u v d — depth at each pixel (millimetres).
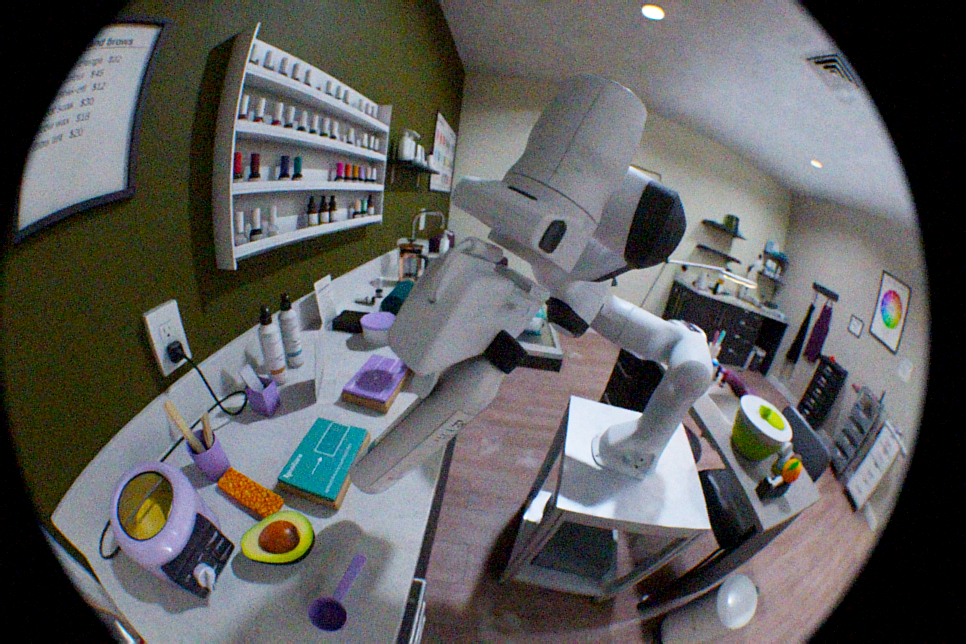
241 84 285
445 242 1847
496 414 1868
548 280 520
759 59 456
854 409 727
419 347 171
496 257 190
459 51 1790
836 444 879
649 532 496
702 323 2483
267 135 419
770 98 714
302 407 507
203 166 335
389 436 257
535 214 146
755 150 1619
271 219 541
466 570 911
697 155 2208
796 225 1951
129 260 230
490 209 155
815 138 620
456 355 205
